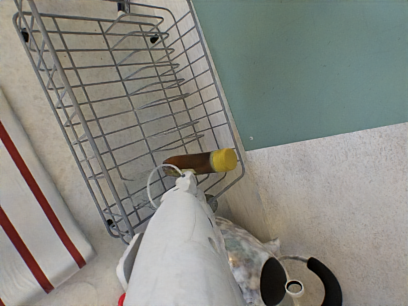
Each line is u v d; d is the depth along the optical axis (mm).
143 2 518
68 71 382
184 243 66
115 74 444
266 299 395
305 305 626
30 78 342
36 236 317
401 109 337
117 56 452
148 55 508
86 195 376
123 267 72
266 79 447
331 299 341
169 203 99
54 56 256
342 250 490
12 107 322
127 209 423
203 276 56
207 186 586
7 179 303
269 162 519
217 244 79
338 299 341
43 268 309
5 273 289
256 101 479
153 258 63
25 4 351
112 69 441
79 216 364
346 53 352
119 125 435
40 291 301
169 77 544
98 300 367
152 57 489
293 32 386
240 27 439
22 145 318
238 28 443
